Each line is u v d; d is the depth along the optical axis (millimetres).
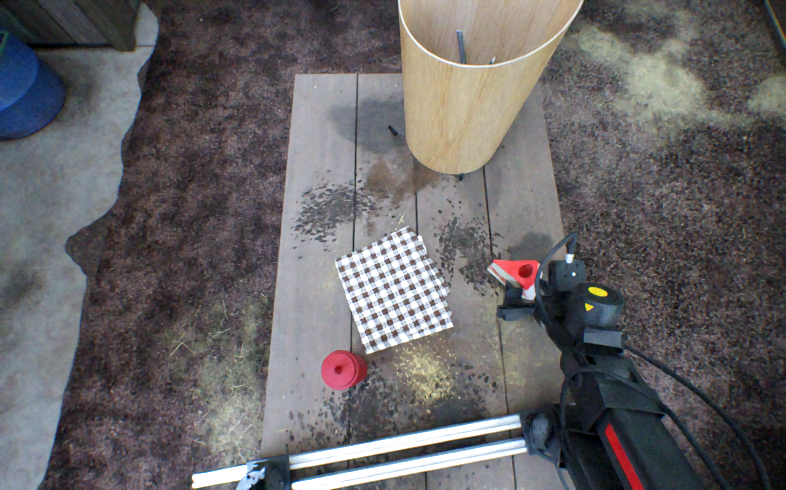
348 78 877
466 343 682
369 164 803
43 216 1633
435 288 705
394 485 611
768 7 1980
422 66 538
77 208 1645
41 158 1726
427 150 736
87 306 1511
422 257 724
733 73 1887
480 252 738
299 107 850
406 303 696
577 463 415
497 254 738
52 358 1442
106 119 1795
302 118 841
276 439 632
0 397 1397
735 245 1592
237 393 1402
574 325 488
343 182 789
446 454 607
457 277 723
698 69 1896
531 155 810
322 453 607
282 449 627
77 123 1788
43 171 1704
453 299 709
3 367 1431
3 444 1346
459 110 583
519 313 596
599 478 409
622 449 364
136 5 2034
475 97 548
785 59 1895
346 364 501
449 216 764
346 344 682
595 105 1825
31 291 1526
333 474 600
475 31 703
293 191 782
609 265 1564
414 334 685
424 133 689
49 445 1346
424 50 508
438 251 740
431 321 687
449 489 609
